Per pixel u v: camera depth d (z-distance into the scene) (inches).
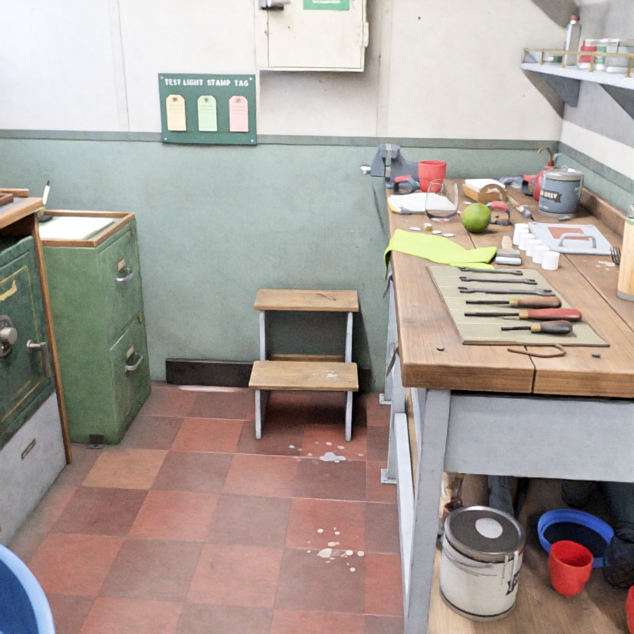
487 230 70.50
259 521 81.09
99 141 99.94
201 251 105.05
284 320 108.28
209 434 98.82
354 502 84.64
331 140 97.21
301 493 86.21
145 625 66.56
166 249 105.36
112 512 82.35
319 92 95.06
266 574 73.09
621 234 68.69
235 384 112.11
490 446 45.67
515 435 45.22
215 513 82.38
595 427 44.55
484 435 45.40
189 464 91.81
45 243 85.65
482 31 90.62
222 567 73.98
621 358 42.19
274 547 76.99
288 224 102.41
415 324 46.83
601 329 46.43
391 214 76.44
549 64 84.02
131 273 94.81
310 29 86.68
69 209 104.15
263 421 101.23
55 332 90.03
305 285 105.82
